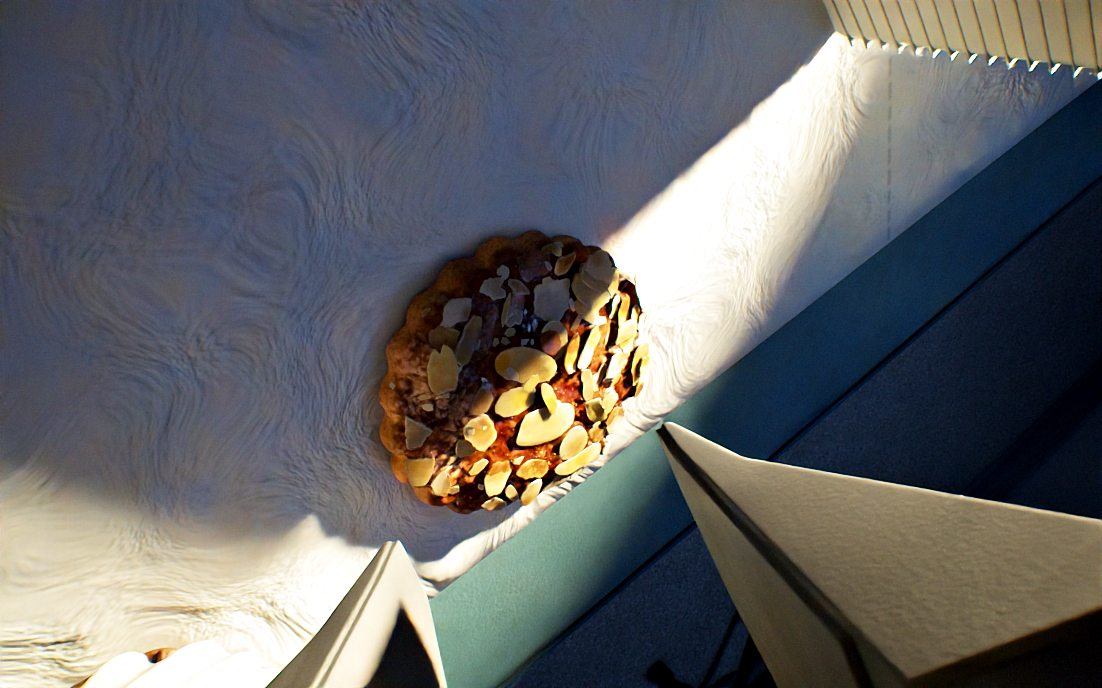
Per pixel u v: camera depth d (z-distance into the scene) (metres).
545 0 0.219
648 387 0.310
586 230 0.261
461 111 0.218
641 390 0.309
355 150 0.205
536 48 0.224
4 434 0.184
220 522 0.226
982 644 0.052
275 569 0.243
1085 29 0.216
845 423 1.906
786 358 0.358
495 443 0.255
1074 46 0.223
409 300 0.233
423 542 0.274
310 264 0.211
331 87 0.196
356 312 0.224
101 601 0.214
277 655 0.257
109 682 0.209
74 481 0.198
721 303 0.316
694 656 1.936
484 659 0.320
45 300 0.178
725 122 0.277
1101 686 0.050
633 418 0.312
